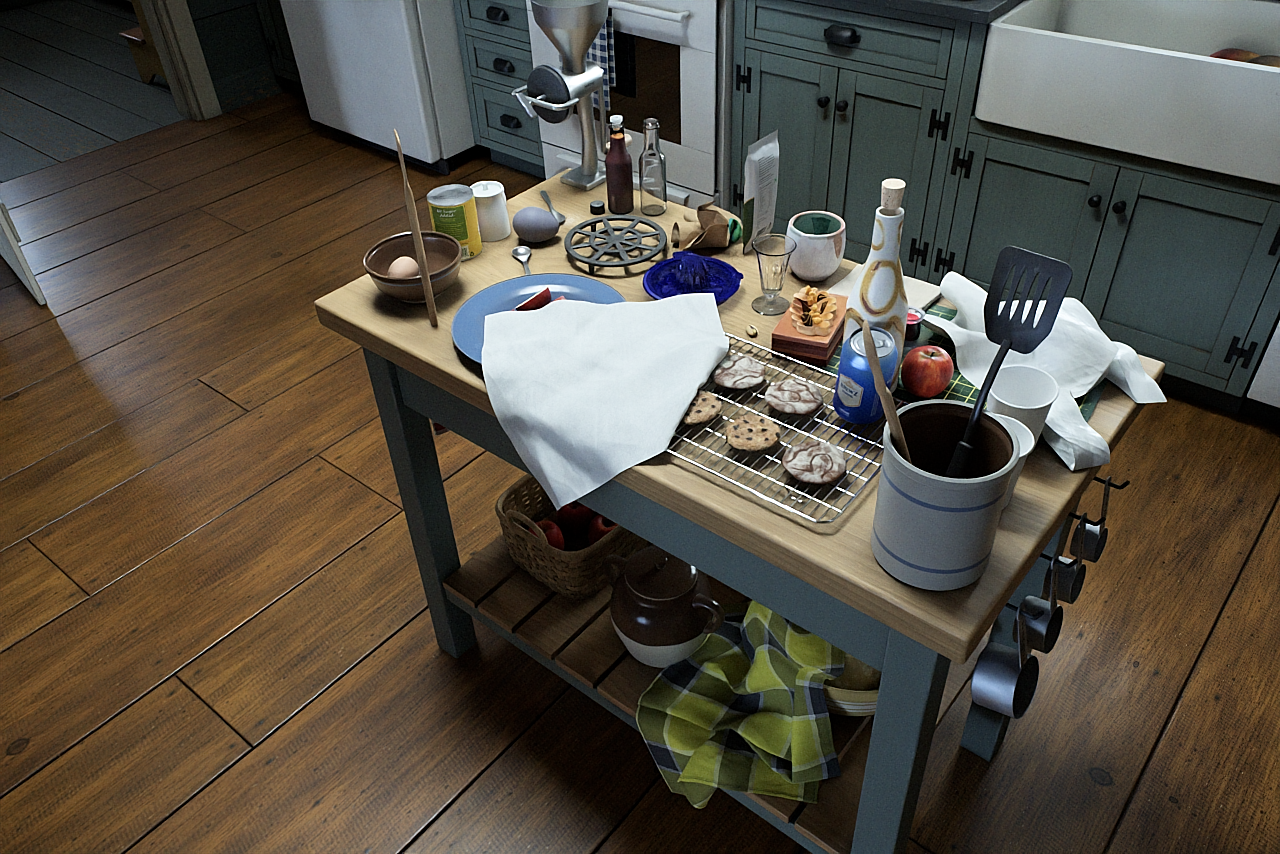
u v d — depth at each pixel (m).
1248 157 2.208
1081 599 2.155
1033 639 1.266
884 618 1.083
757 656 1.624
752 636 1.655
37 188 3.972
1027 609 1.275
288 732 1.975
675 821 1.796
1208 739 1.887
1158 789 1.813
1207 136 2.237
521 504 1.988
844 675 1.657
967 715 1.942
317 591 2.258
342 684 2.058
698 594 1.693
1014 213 2.643
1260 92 2.131
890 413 1.003
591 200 1.819
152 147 4.252
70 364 3.007
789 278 1.579
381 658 2.105
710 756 1.612
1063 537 1.519
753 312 1.507
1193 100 2.217
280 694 2.045
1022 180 2.584
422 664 2.088
